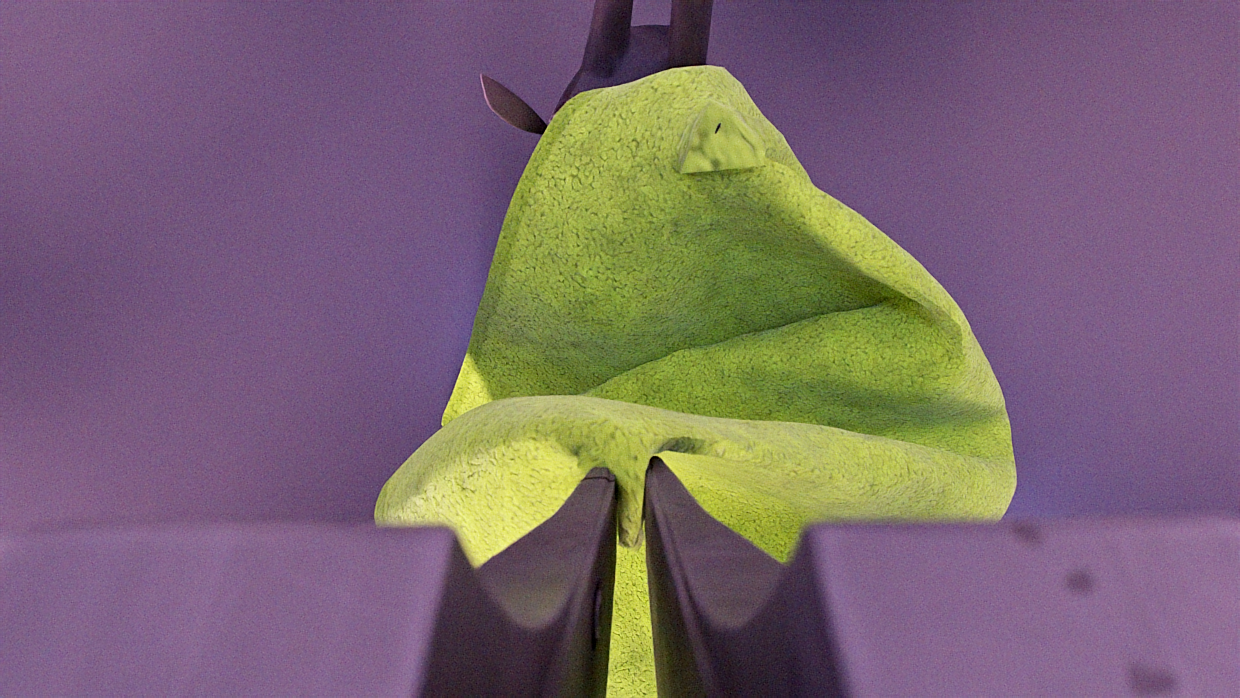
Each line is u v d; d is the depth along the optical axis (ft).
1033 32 0.844
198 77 0.969
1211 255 0.794
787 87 0.872
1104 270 0.806
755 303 0.744
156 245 0.949
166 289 0.940
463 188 0.906
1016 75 0.841
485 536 0.530
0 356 0.959
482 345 0.820
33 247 0.971
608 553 0.378
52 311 0.957
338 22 0.953
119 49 0.989
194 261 0.940
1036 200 0.823
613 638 0.812
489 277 0.684
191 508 0.903
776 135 0.660
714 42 0.889
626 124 0.577
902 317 0.685
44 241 0.970
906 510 0.647
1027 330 0.809
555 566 0.276
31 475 0.935
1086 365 0.798
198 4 0.982
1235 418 0.774
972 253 0.825
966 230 0.829
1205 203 0.801
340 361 0.901
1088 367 0.797
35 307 0.961
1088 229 0.813
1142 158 0.814
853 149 0.854
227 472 0.902
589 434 0.434
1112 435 0.787
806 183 0.569
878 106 0.856
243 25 0.969
